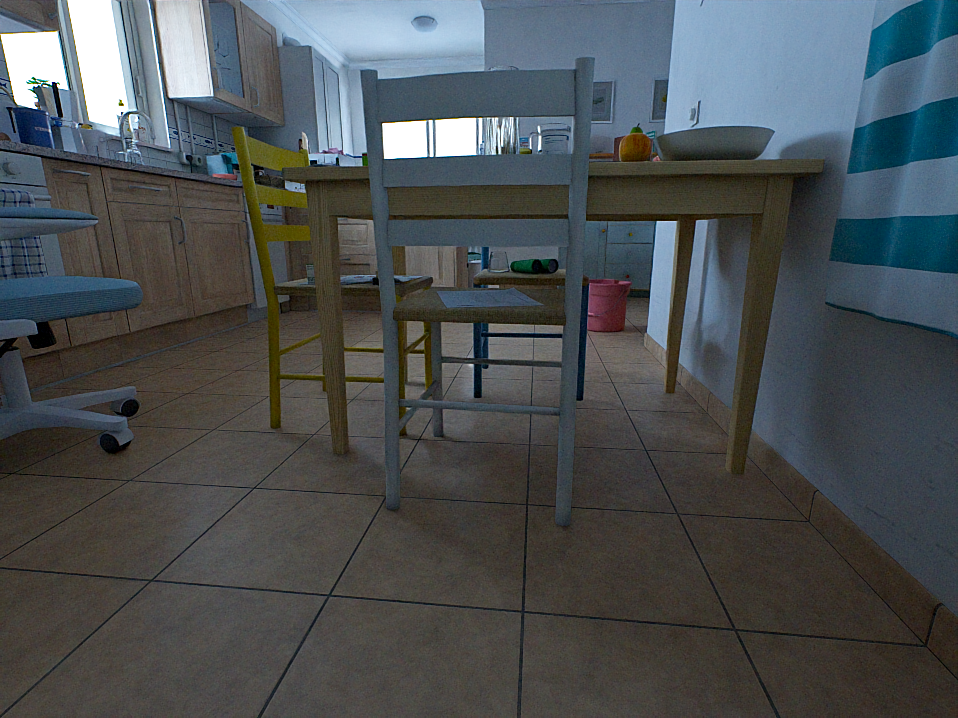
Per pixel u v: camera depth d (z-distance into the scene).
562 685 0.674
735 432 1.238
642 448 1.415
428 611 0.806
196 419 1.637
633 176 1.098
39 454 1.379
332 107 4.373
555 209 1.149
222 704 0.647
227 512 1.092
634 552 0.955
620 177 1.117
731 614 0.800
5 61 2.261
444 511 1.095
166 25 3.122
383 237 0.966
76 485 1.209
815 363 1.063
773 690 0.667
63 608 0.813
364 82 0.873
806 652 0.727
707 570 0.904
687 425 1.584
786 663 0.709
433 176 0.905
